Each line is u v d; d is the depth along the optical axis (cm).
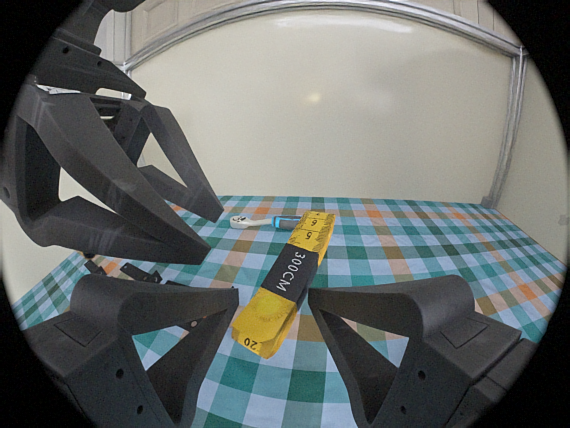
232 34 34.4
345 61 34.8
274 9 28.5
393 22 25.2
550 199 14.6
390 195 50.0
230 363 15.3
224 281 27.1
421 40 25.5
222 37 35.0
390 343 15.5
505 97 22.4
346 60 34.6
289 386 12.9
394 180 47.6
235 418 9.3
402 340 15.4
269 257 32.1
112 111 5.9
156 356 14.2
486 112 28.1
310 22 30.5
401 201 48.6
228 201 55.7
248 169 54.5
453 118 33.8
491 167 35.4
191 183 8.7
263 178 55.1
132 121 7.0
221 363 15.2
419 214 41.0
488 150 33.4
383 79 34.9
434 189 45.6
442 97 32.1
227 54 37.9
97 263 28.2
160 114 7.4
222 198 58.3
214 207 9.2
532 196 20.7
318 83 39.2
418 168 44.1
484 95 25.9
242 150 51.8
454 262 24.1
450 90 30.1
